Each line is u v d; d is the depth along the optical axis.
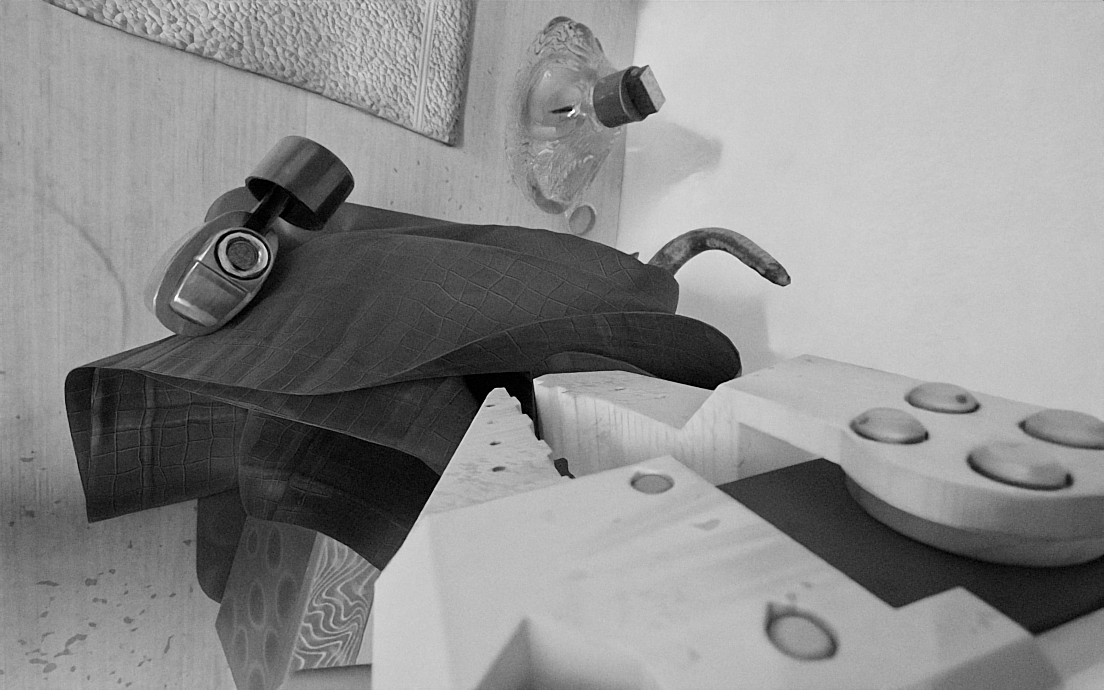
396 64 0.225
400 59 0.226
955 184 0.206
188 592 0.204
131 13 0.168
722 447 0.068
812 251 0.247
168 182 0.184
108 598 0.188
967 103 0.203
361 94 0.217
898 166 0.221
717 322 0.284
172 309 0.149
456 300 0.152
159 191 0.183
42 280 0.167
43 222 0.165
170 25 0.175
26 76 0.159
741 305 0.274
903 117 0.219
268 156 0.146
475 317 0.152
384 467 0.192
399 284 0.152
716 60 0.285
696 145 0.294
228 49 0.186
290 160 0.138
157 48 0.178
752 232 0.269
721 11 0.282
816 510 0.052
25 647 0.175
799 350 0.252
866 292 0.230
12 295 0.163
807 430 0.056
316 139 0.213
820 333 0.244
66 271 0.170
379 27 0.219
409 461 0.201
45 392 0.170
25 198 0.162
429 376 0.127
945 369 0.209
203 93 0.187
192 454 0.187
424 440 0.118
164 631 0.200
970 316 0.203
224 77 0.191
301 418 0.129
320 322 0.144
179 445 0.186
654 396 0.093
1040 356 0.188
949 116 0.208
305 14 0.200
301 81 0.202
